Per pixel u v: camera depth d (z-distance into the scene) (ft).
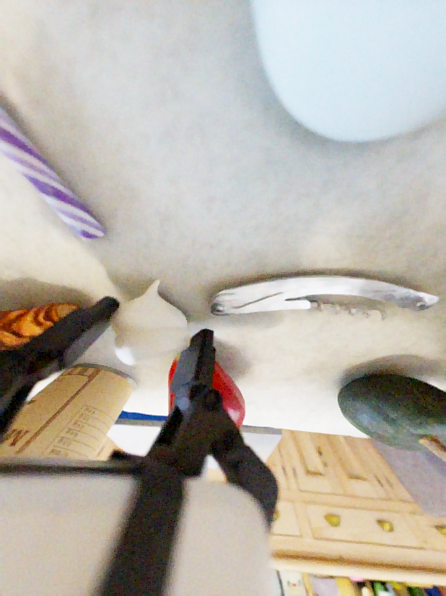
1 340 0.276
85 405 0.396
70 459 0.175
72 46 0.168
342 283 0.272
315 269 0.289
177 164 0.218
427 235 0.250
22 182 0.239
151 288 0.299
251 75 0.173
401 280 0.292
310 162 0.210
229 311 0.312
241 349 0.426
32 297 0.362
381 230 0.249
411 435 0.328
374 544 3.107
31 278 0.334
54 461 0.169
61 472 0.176
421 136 0.192
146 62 0.171
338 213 0.240
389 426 0.339
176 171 0.222
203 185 0.230
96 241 0.283
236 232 0.262
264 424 0.688
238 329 0.384
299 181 0.221
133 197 0.243
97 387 0.441
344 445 4.718
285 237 0.262
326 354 0.417
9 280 0.340
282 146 0.203
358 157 0.205
